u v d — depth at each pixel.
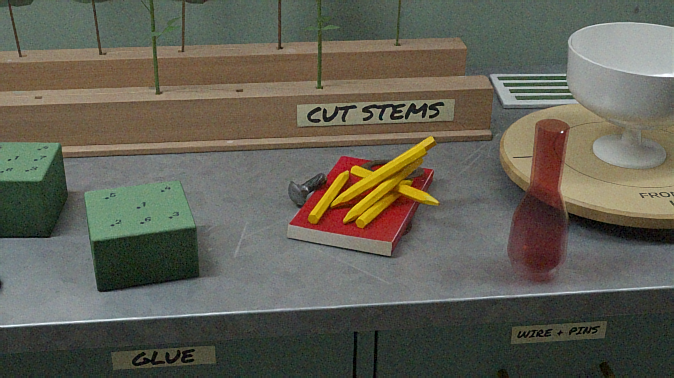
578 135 1.201
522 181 1.108
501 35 1.493
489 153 1.237
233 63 1.345
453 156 1.228
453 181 1.170
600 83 1.059
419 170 1.135
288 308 0.939
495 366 1.026
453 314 0.962
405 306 0.951
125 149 1.215
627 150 1.140
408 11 1.457
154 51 1.192
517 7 1.475
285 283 0.976
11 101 1.193
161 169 1.188
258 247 1.034
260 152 1.232
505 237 1.058
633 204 1.051
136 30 1.422
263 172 1.184
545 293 0.966
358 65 1.368
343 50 1.360
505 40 1.498
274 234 1.058
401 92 1.236
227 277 0.984
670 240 1.057
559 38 1.507
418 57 1.373
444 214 1.100
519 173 1.114
